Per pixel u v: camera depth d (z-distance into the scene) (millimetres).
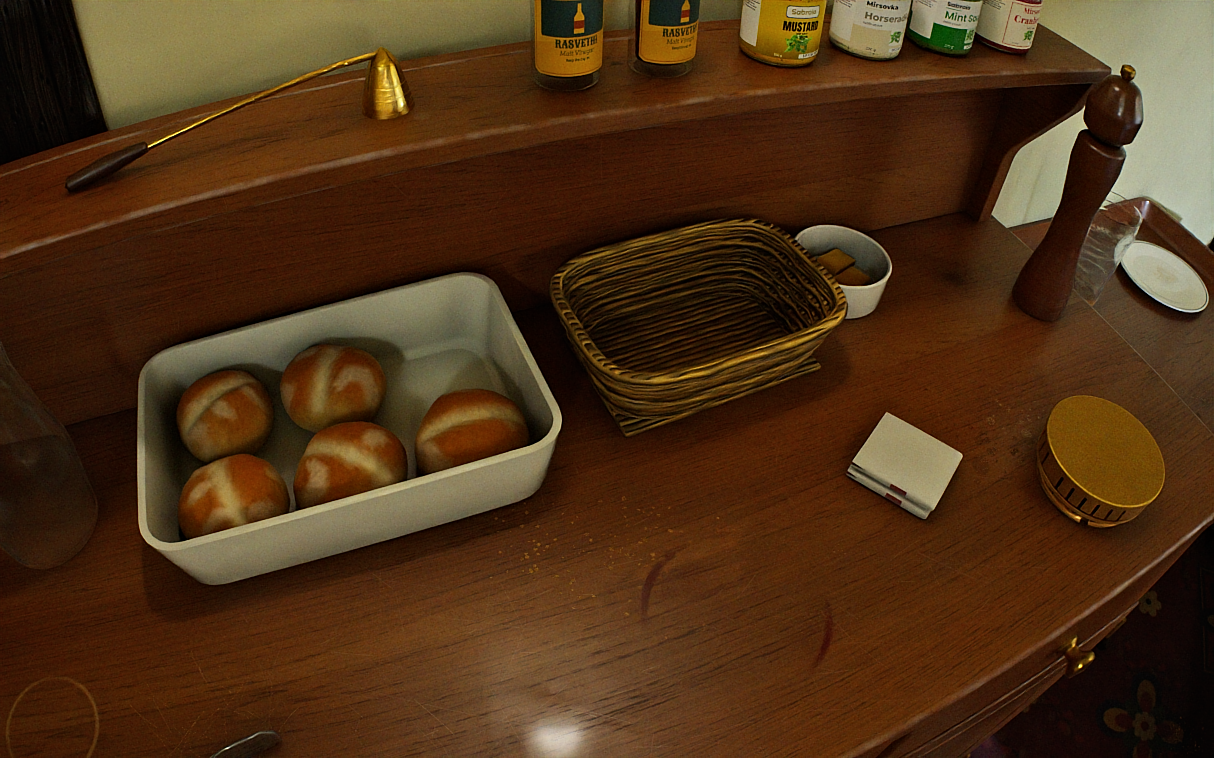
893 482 564
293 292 617
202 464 579
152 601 496
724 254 718
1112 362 690
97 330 562
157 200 413
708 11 633
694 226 698
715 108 510
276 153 447
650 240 683
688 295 725
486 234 652
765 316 716
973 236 834
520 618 506
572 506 572
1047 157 939
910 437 594
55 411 592
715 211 728
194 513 495
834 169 747
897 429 600
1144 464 541
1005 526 555
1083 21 791
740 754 438
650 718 456
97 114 488
